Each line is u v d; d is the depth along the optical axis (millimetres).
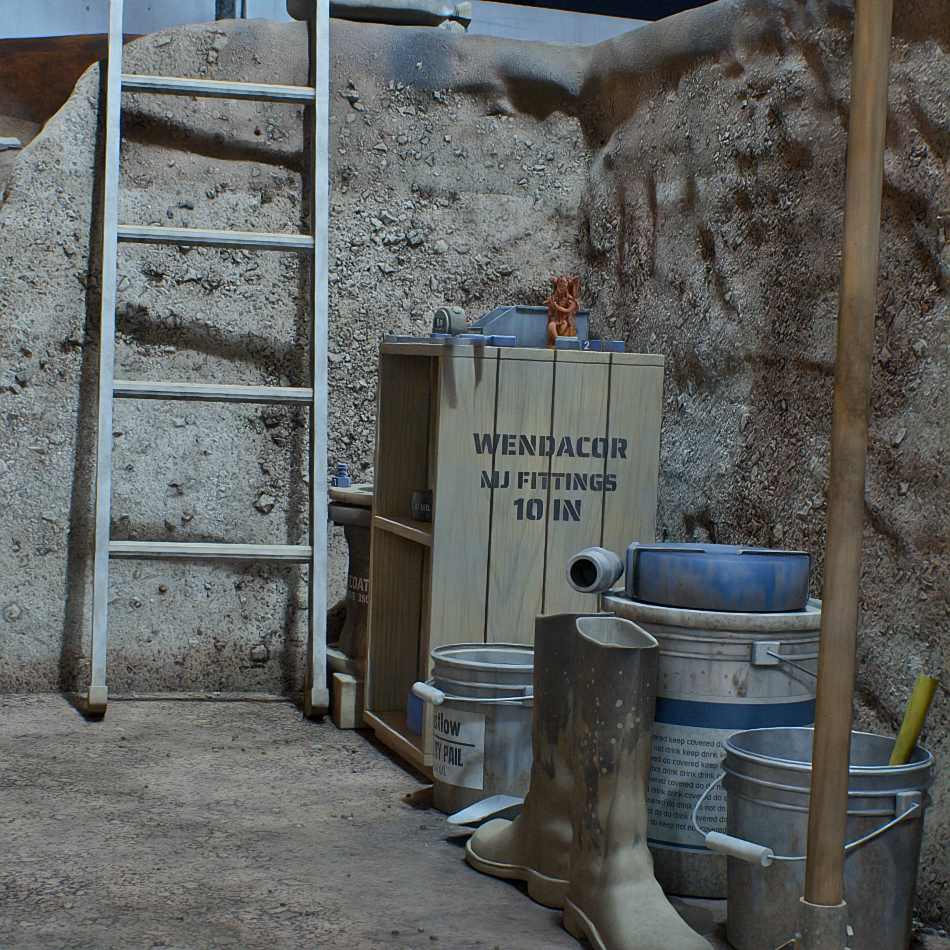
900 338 2888
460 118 4209
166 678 3987
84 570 3944
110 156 3853
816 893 2078
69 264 3928
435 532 3209
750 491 3275
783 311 3243
